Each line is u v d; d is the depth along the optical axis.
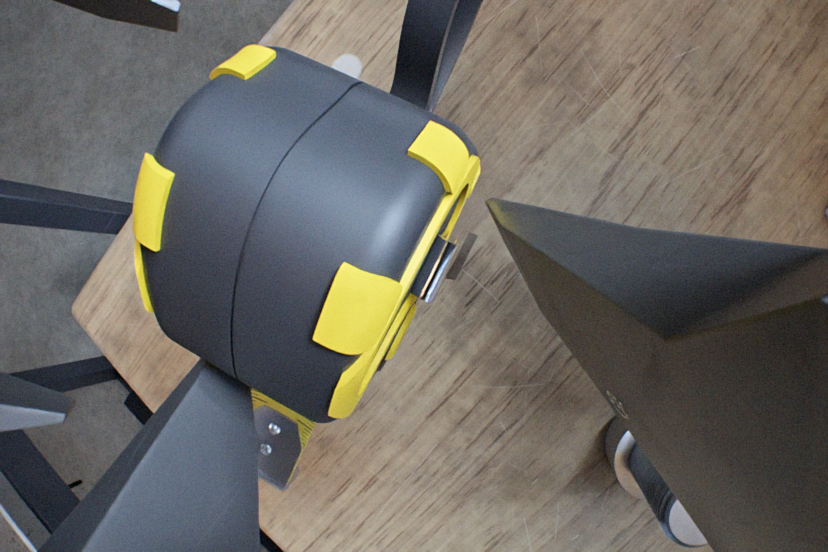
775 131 0.177
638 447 0.164
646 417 0.060
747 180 0.180
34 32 1.224
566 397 0.193
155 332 0.227
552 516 0.193
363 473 0.208
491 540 0.198
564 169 0.193
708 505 0.053
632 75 0.188
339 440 0.210
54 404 0.081
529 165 0.196
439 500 0.202
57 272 1.192
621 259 0.055
